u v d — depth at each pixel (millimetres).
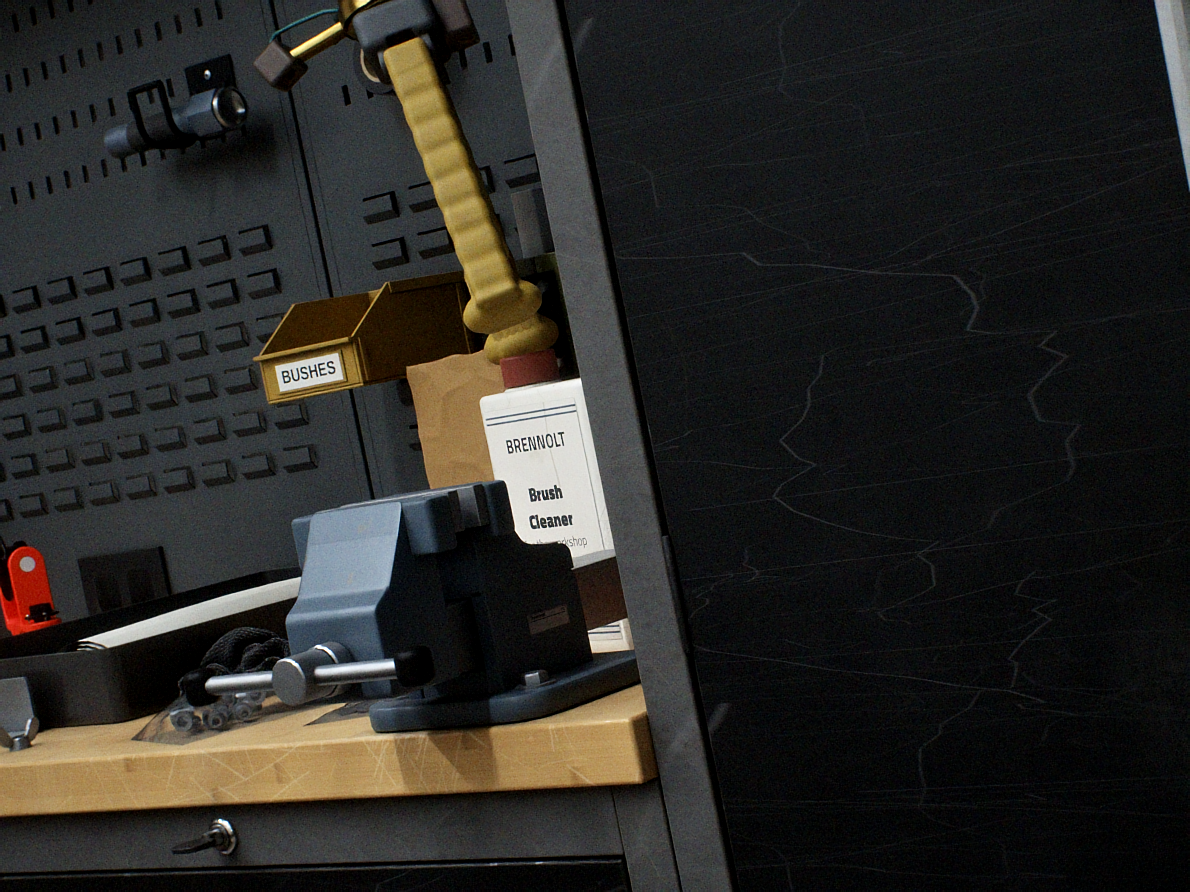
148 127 2102
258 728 1510
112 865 1553
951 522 1144
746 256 1189
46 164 2273
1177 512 1074
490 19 1930
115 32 2189
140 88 2068
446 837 1372
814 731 1210
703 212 1200
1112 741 1112
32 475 2356
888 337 1148
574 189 1244
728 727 1242
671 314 1222
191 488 2224
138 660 1692
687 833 1267
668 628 1253
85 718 1702
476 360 1822
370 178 2034
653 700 1267
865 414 1163
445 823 1371
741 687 1233
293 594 1841
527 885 1343
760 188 1178
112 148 2135
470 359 1826
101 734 1638
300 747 1413
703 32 1184
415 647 1225
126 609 2054
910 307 1139
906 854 1189
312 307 1991
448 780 1347
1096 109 1067
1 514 2386
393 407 2059
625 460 1253
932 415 1141
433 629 1305
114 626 2043
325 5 2033
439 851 1377
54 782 1554
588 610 1421
